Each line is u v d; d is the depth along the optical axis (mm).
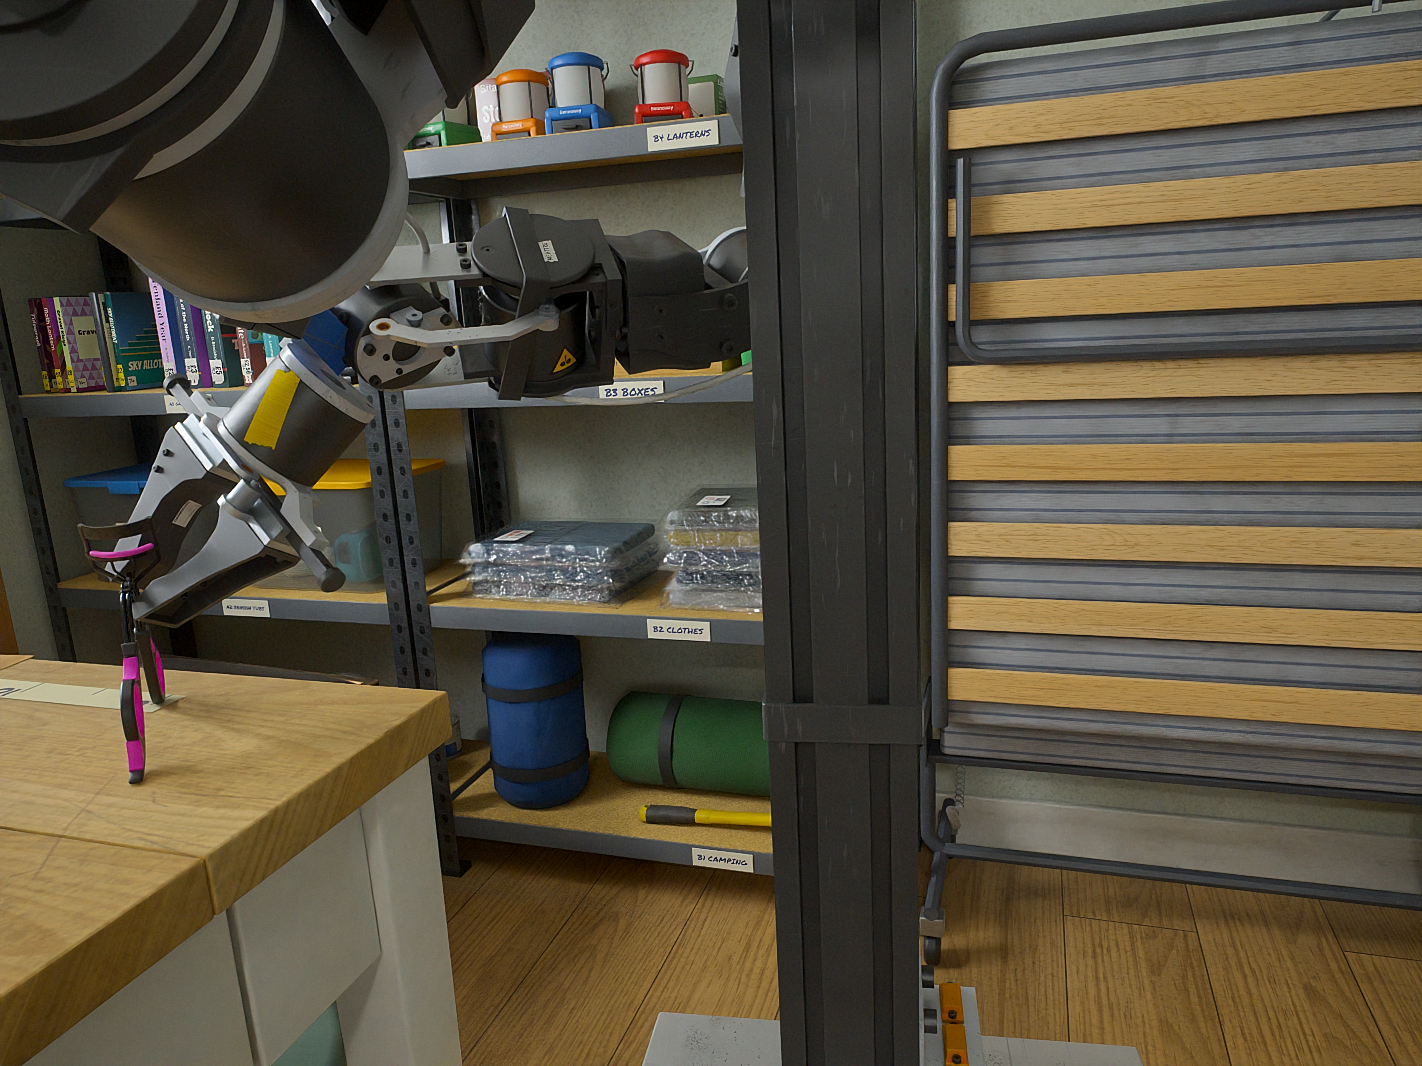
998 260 1234
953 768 1748
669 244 539
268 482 1697
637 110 1439
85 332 1792
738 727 1669
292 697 560
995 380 1251
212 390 1667
